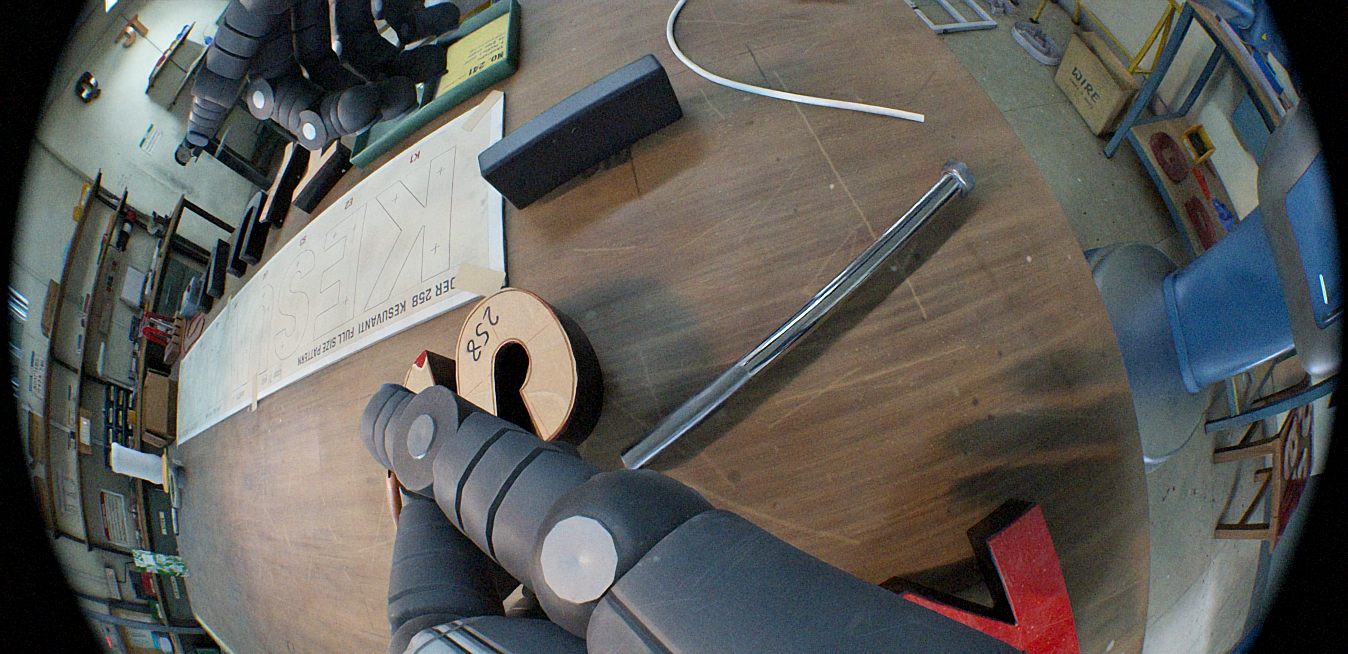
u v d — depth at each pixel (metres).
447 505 0.071
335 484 0.340
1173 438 0.461
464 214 0.375
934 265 0.261
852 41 0.332
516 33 0.453
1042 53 1.073
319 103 0.128
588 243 0.333
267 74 0.106
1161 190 0.692
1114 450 0.183
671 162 0.336
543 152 0.315
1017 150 0.264
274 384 0.412
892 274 0.267
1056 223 0.240
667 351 0.292
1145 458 0.489
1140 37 0.729
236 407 0.442
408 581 0.061
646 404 0.285
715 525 0.054
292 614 0.312
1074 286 0.225
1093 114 0.913
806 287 0.280
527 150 0.306
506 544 0.060
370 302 0.382
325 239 0.451
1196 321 0.433
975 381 0.233
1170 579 0.462
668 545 0.050
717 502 0.255
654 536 0.053
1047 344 0.222
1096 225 0.893
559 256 0.337
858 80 0.318
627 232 0.327
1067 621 0.132
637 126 0.332
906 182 0.282
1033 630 0.139
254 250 0.518
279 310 0.450
